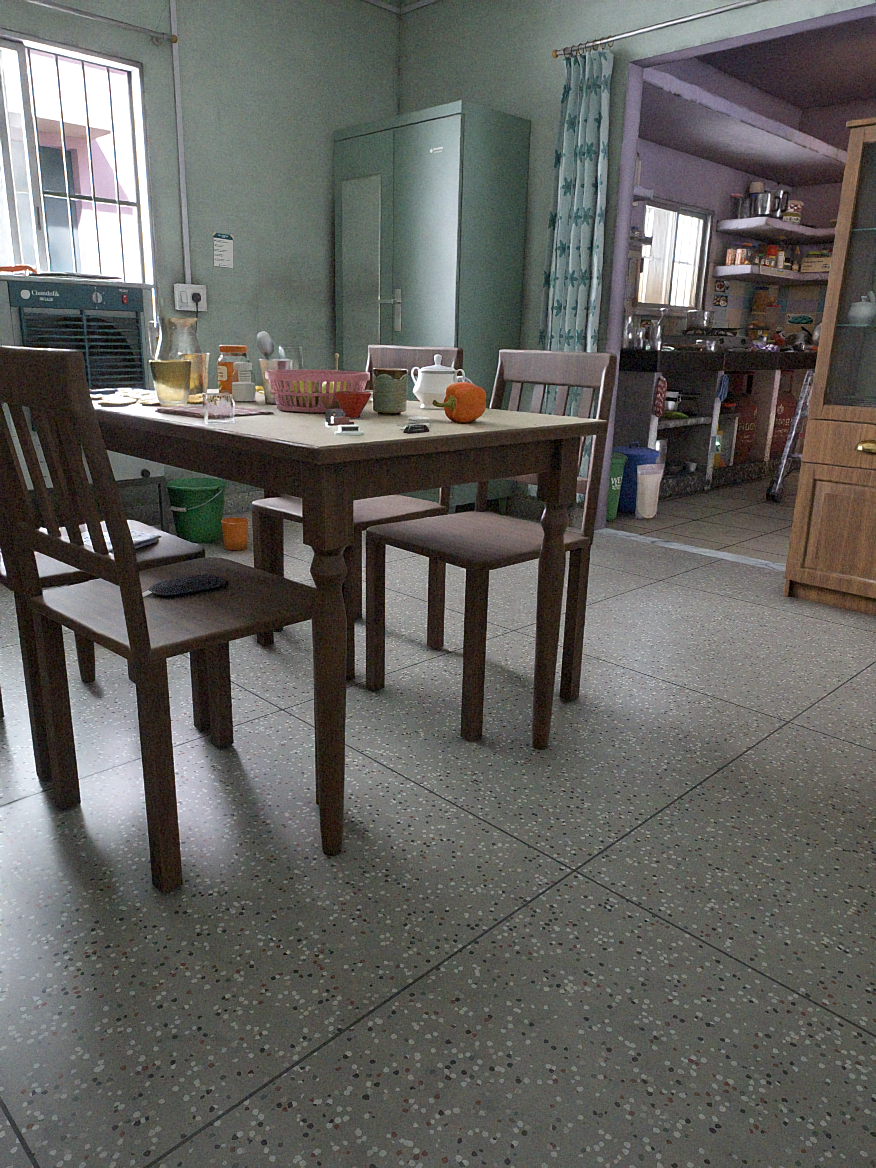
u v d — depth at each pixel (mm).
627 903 1412
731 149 5372
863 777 1843
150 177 3701
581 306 3847
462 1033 1141
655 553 3749
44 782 1745
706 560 3649
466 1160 965
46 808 1651
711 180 5789
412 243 4011
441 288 3932
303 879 1454
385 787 1756
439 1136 993
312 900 1401
